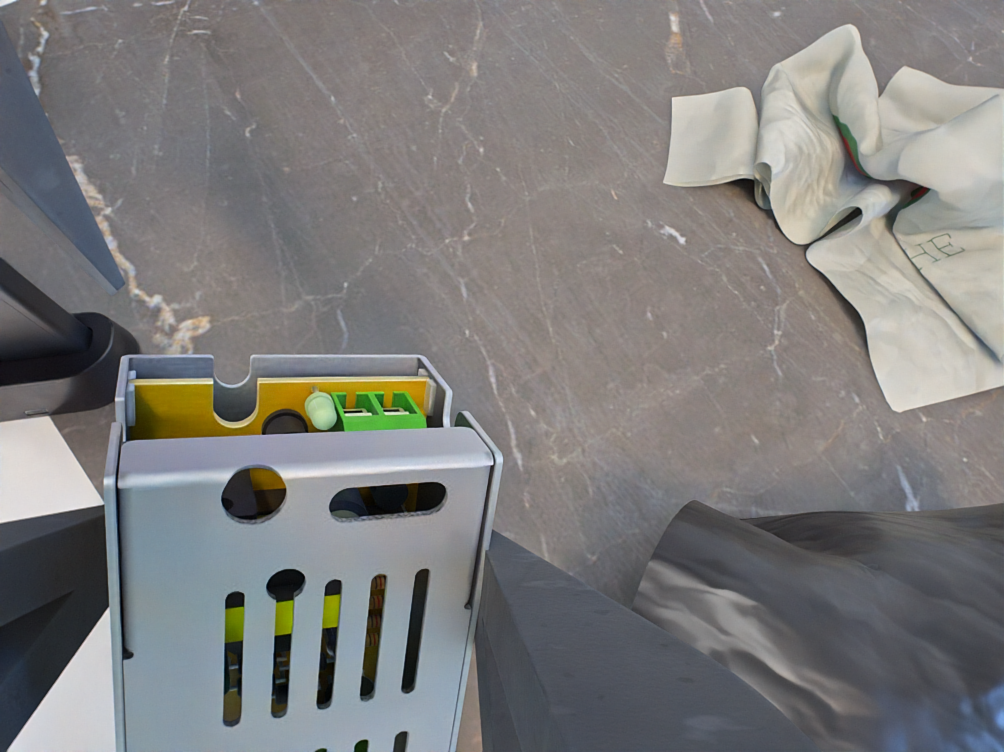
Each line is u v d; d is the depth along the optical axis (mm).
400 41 469
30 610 95
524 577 94
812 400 395
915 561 240
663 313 407
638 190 441
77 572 104
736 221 439
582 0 502
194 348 369
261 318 379
